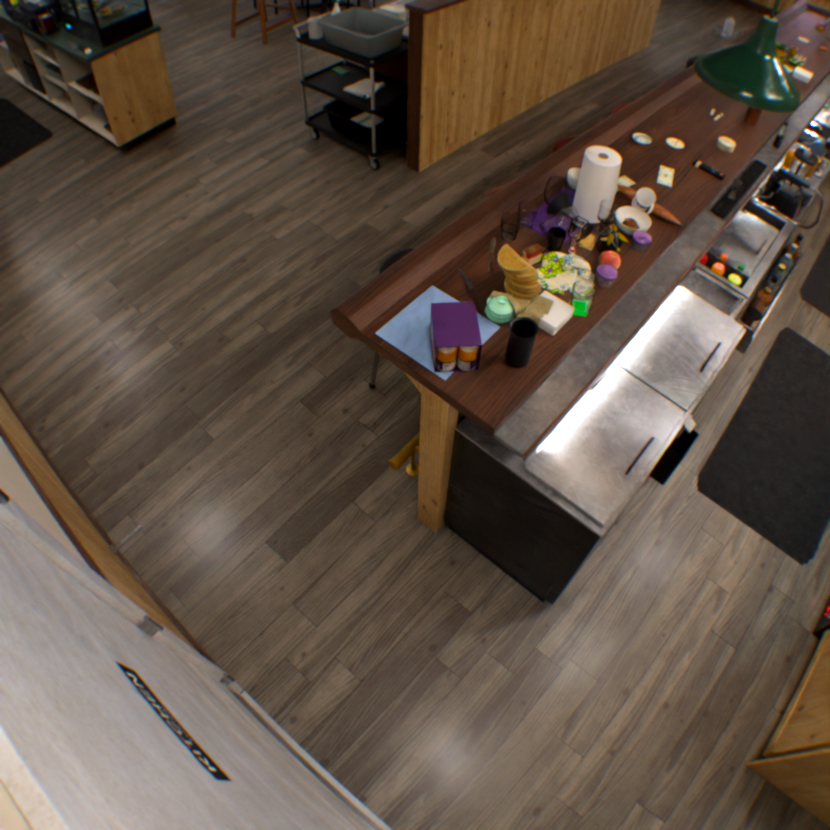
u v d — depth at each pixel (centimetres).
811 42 397.6
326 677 243.7
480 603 263.7
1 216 405.2
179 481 290.0
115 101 407.3
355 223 395.5
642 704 239.8
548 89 492.9
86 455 295.3
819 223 429.1
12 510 94.2
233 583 263.9
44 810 30.4
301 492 289.8
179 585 261.7
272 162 434.0
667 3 689.8
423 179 424.5
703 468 303.2
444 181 424.0
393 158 438.4
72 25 384.2
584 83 524.1
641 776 222.9
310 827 106.6
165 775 62.8
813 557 276.8
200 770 78.7
